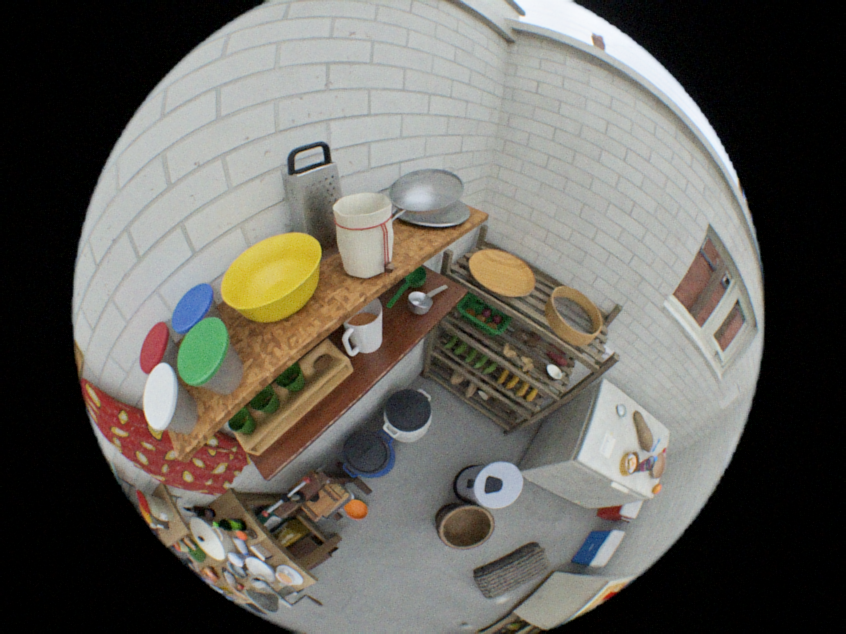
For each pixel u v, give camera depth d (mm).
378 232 352
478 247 1293
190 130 124
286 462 450
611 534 595
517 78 562
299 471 1099
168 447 224
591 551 595
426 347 1745
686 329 583
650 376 885
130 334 161
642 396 977
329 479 823
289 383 539
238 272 338
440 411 1801
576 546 796
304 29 107
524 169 889
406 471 1461
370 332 611
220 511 437
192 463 308
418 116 496
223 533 331
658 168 394
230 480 481
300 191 329
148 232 154
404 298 850
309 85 242
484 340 1294
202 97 92
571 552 761
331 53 203
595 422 918
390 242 391
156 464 162
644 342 859
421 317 798
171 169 139
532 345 1241
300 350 325
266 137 264
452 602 574
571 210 856
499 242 1246
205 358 206
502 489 968
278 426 504
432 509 1259
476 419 1761
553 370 1155
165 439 220
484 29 303
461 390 1931
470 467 1448
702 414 473
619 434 841
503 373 1496
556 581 450
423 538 1085
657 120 227
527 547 898
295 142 319
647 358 872
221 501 483
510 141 834
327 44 176
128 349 156
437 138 611
